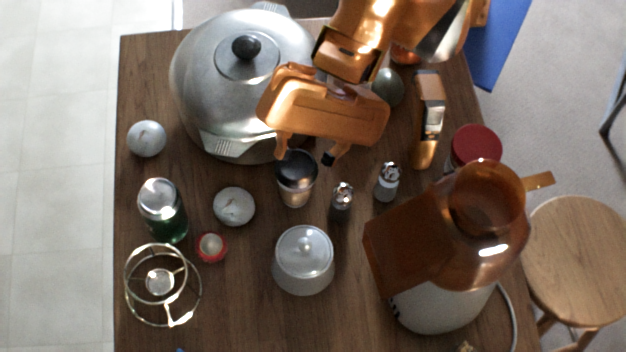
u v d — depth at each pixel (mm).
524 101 2346
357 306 1019
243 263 1048
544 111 2329
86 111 2289
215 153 1018
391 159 1138
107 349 1911
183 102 1035
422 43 911
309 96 882
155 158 1131
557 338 1947
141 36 1253
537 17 2539
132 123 1162
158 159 1130
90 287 1998
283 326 1003
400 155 1142
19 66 2380
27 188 2147
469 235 928
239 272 1041
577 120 2316
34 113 2284
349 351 987
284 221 1082
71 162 2195
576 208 1417
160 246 1058
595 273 1349
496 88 2369
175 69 1056
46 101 2307
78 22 2478
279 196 1103
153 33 1256
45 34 2450
